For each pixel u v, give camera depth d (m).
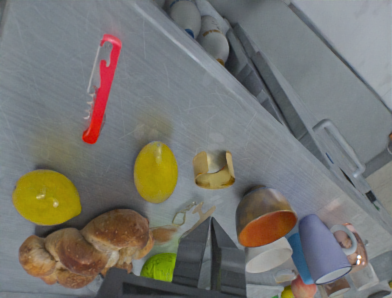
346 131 1.858
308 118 0.865
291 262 0.783
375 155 2.180
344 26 0.225
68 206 0.298
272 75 0.821
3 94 0.236
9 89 0.234
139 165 0.286
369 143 2.032
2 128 0.260
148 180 0.284
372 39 0.241
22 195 0.268
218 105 0.301
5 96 0.238
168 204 0.420
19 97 0.242
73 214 0.312
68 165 0.315
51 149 0.292
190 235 0.209
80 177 0.334
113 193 0.371
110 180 0.350
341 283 0.782
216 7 1.075
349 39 0.235
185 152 0.344
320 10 0.210
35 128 0.269
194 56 0.254
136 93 0.266
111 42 0.214
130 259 0.413
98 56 0.219
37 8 0.196
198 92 0.282
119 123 0.288
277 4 1.119
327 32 0.226
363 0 0.212
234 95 0.296
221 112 0.309
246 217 0.387
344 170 0.799
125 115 0.282
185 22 0.770
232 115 0.316
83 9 0.203
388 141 2.072
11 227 0.375
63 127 0.275
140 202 0.400
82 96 0.255
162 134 0.313
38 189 0.273
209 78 0.273
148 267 0.518
